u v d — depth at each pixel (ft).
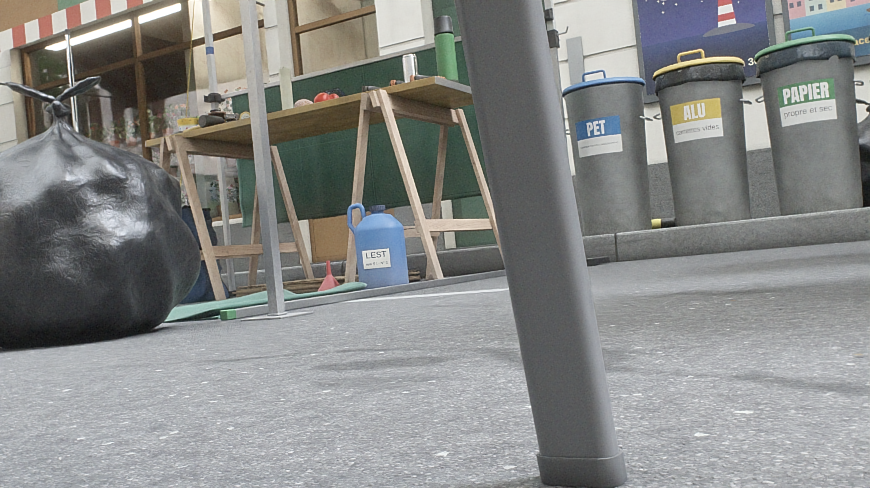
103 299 4.805
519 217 0.973
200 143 11.853
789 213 10.958
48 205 4.709
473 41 0.948
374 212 8.991
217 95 14.253
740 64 11.447
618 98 11.924
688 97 11.338
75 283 4.725
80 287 4.732
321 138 13.241
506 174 0.968
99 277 4.775
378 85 12.702
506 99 0.946
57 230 4.741
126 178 4.941
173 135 11.754
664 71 11.530
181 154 11.364
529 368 1.015
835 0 17.614
